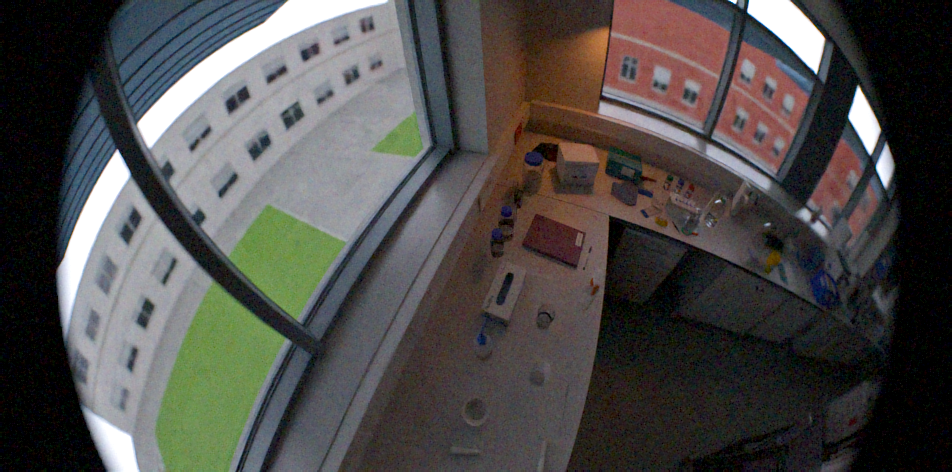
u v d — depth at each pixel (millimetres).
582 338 947
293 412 574
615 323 1833
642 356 1629
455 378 899
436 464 702
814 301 618
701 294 1401
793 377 881
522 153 1736
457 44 891
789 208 930
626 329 1787
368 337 744
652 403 1390
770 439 447
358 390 643
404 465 696
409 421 801
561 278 1124
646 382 1499
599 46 1223
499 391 858
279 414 534
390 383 730
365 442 622
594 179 1447
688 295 1601
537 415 790
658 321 1774
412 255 930
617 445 1270
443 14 798
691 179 1504
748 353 1330
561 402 807
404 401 848
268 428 496
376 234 961
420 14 785
